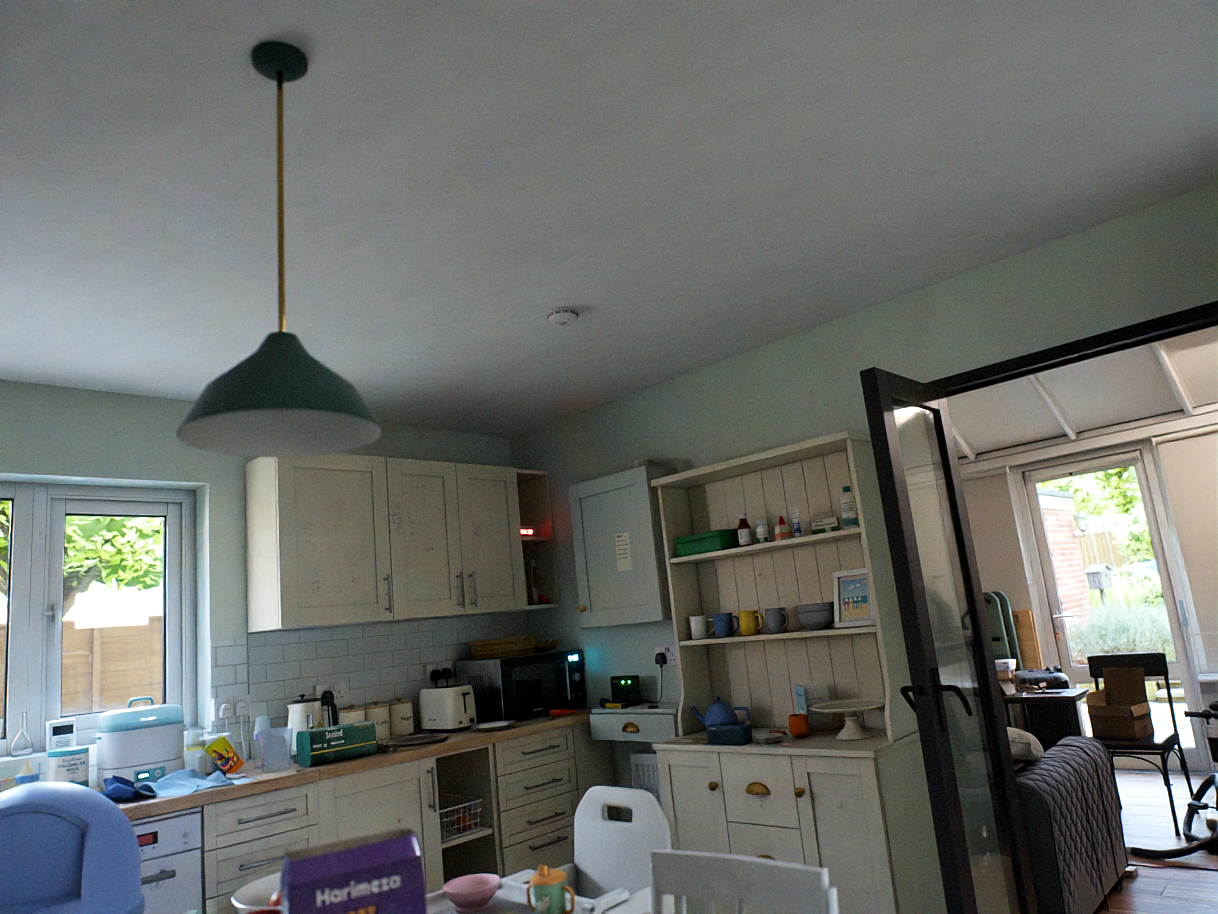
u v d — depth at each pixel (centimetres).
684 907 148.7
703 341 330.4
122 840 188.7
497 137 179.1
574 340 313.6
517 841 337.0
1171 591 500.5
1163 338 245.7
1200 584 483.3
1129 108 191.1
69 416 302.2
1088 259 257.1
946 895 219.2
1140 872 338.2
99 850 181.2
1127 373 478.2
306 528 327.5
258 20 137.6
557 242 231.8
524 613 438.3
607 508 372.2
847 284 285.3
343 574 334.8
